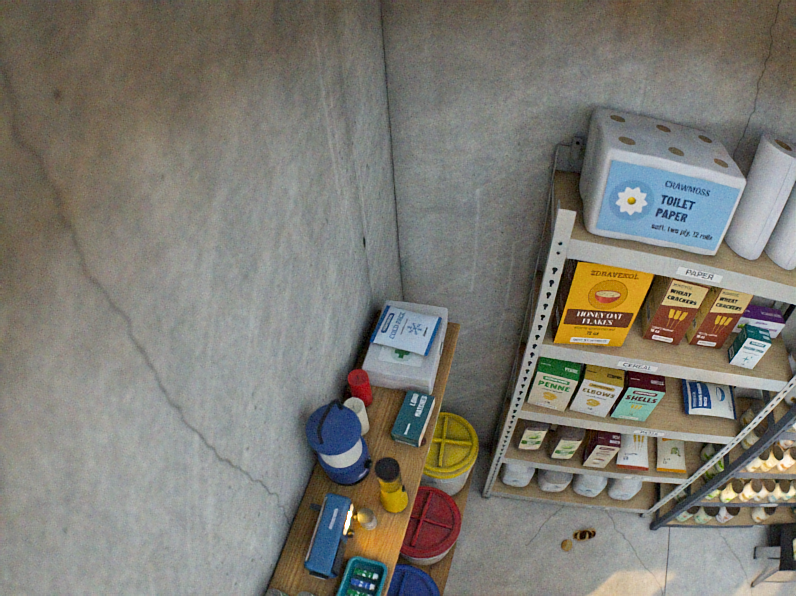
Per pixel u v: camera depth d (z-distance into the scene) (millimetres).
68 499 305
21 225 245
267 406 713
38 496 268
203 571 540
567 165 1036
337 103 778
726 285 809
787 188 652
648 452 1596
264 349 681
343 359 1063
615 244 849
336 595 729
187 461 504
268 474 741
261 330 663
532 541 1866
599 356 1094
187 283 474
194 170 448
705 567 1591
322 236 832
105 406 361
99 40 268
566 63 855
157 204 402
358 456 868
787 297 762
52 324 291
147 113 355
